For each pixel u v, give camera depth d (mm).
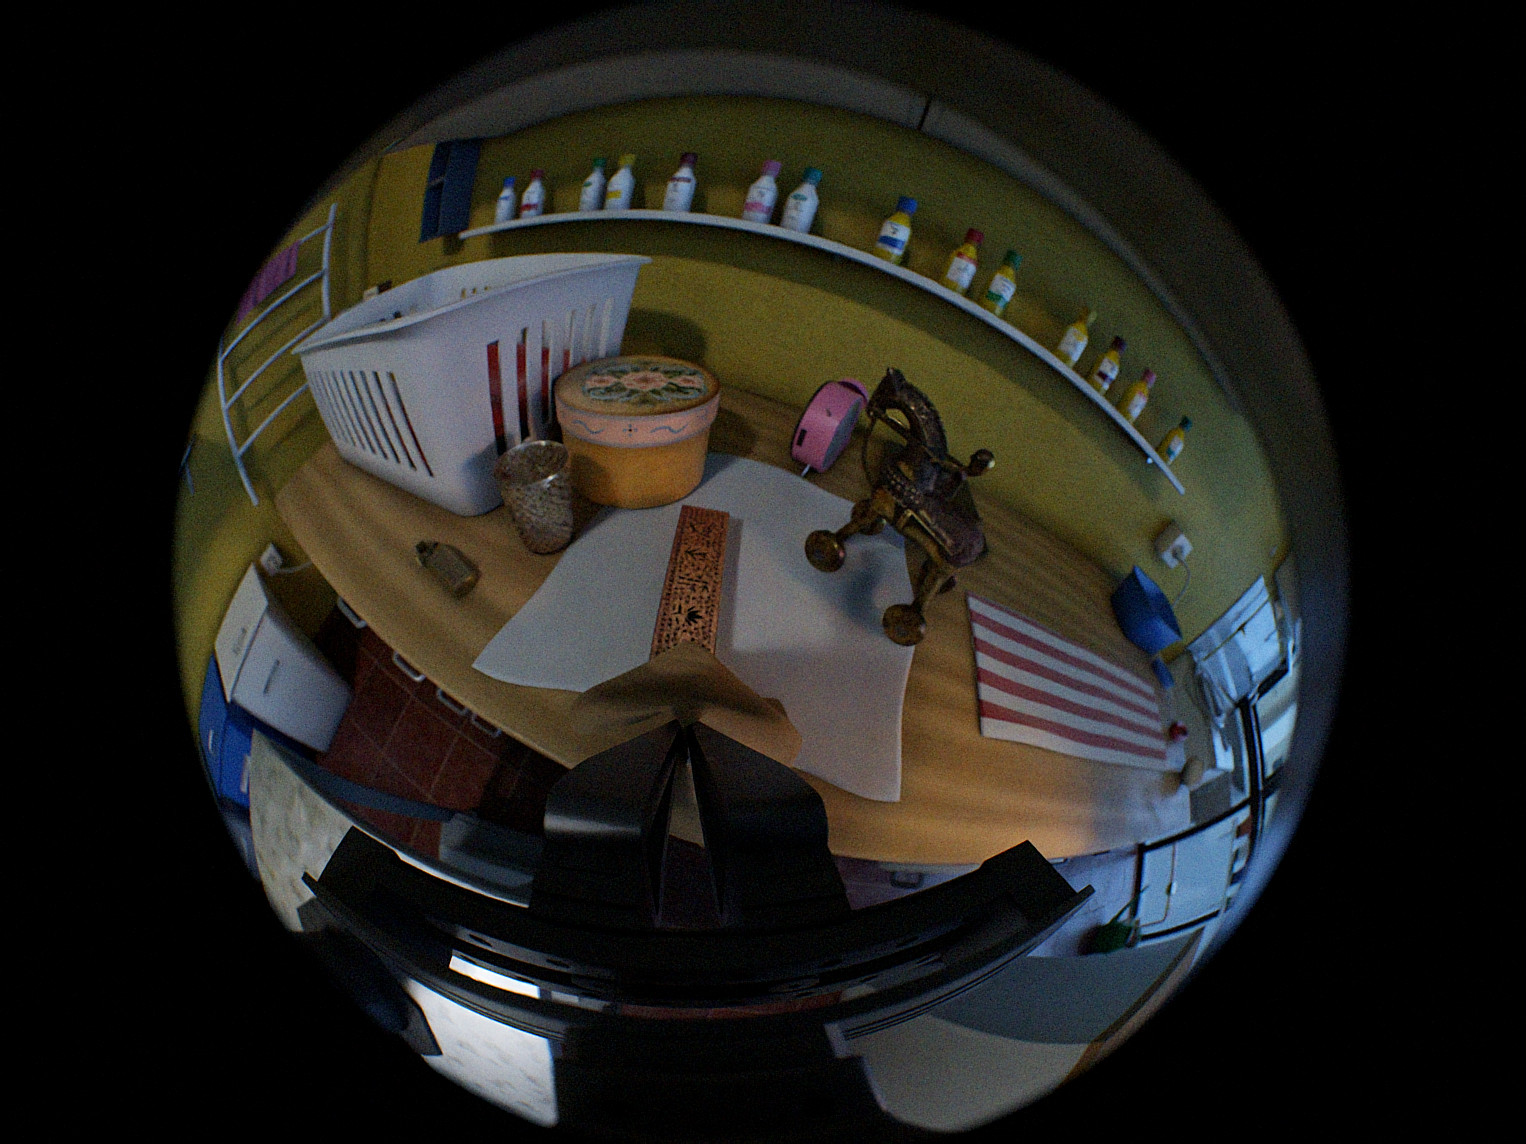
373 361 142
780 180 316
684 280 470
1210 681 547
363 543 237
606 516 343
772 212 361
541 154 254
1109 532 555
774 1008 542
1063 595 482
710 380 341
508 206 308
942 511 277
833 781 240
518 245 416
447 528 283
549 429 343
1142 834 223
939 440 261
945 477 273
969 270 312
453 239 373
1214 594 486
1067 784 268
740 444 479
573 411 269
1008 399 474
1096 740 310
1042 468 533
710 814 93
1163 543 480
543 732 211
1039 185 178
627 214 322
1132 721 346
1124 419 333
